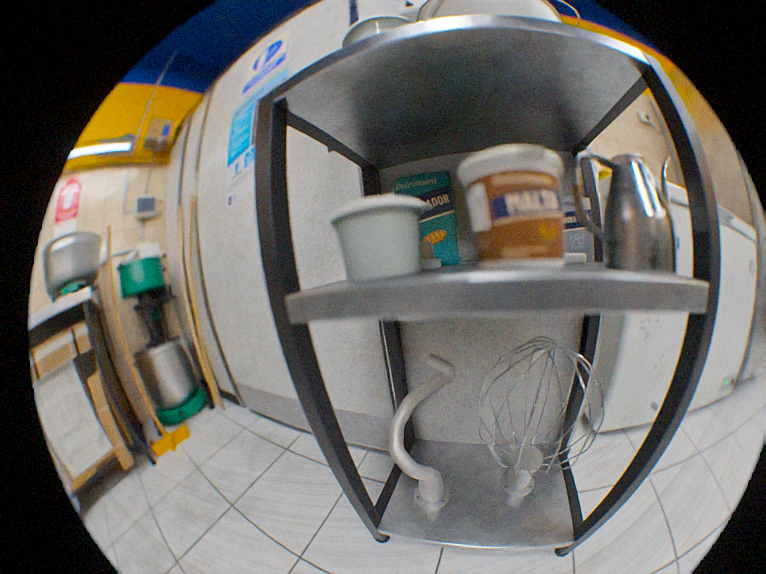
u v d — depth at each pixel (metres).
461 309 0.152
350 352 0.604
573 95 0.115
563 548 0.230
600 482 0.375
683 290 0.079
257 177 0.168
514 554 0.289
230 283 0.710
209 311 0.838
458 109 0.206
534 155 0.118
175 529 0.226
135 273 0.552
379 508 0.403
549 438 0.501
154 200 0.703
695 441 0.227
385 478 0.602
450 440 0.605
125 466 0.264
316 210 0.498
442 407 0.574
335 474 0.293
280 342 0.225
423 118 0.231
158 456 0.505
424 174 0.337
